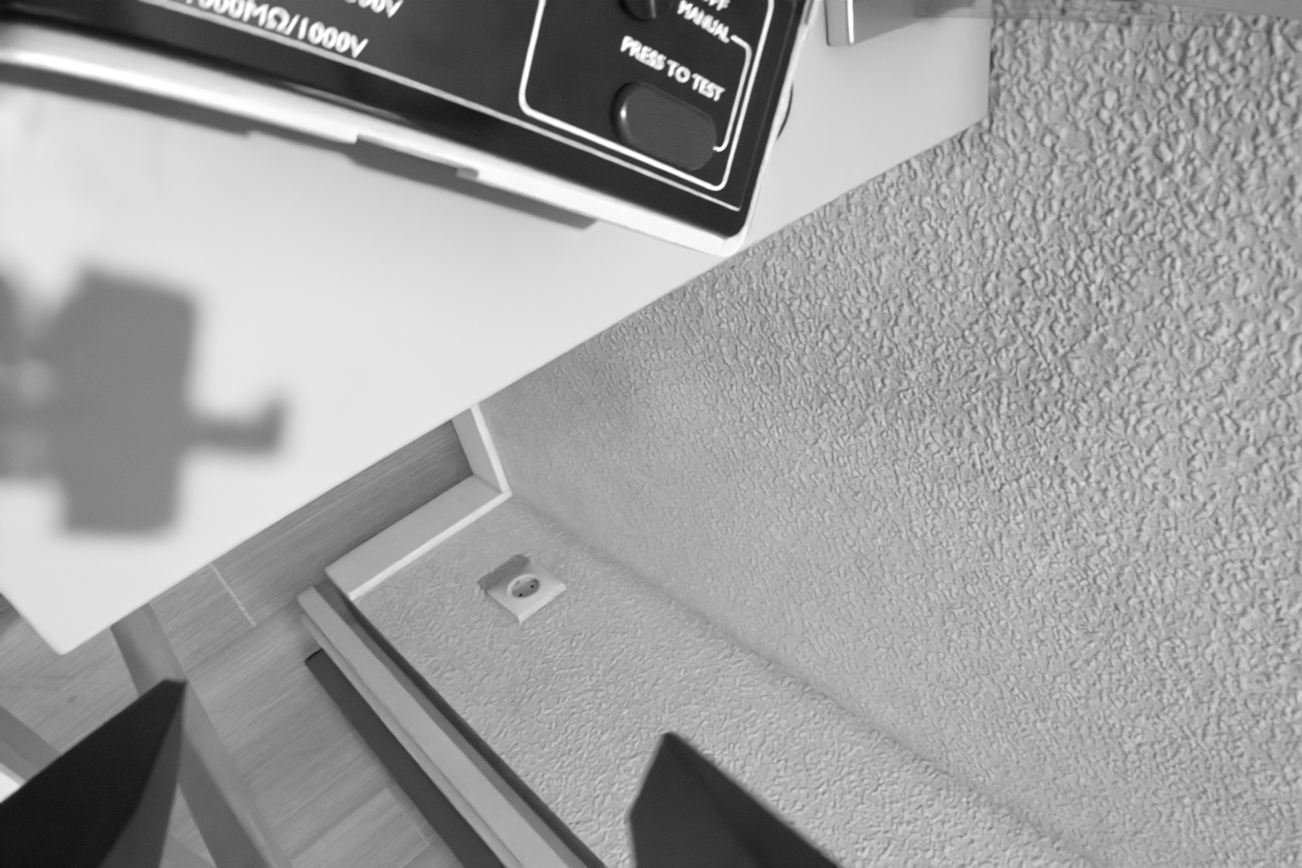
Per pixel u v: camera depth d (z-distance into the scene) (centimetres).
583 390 89.5
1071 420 46.2
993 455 52.1
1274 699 45.2
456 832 94.9
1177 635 48.5
